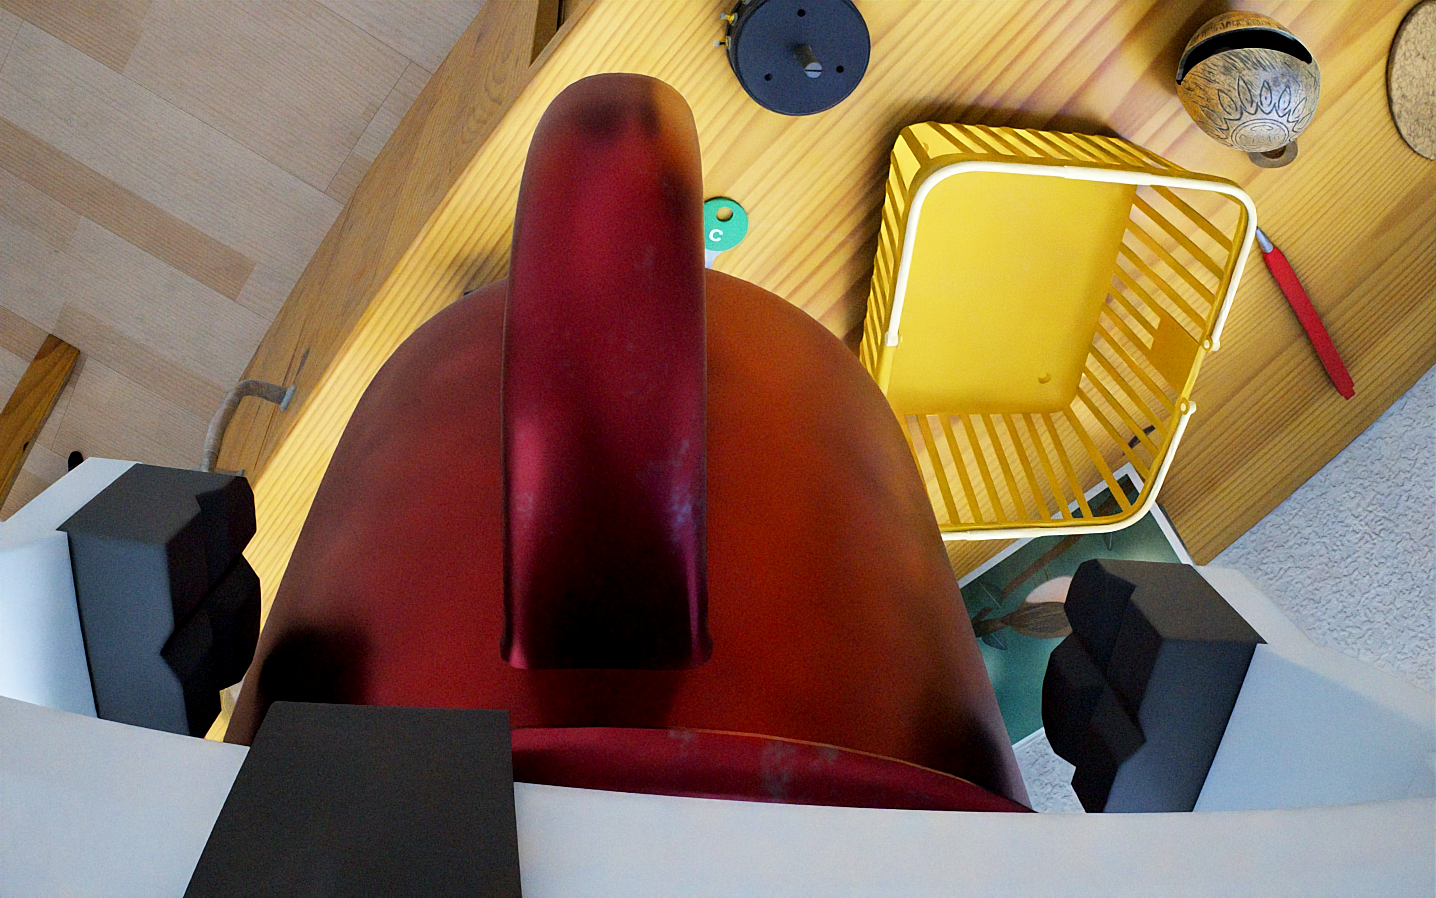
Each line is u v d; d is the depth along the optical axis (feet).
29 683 0.204
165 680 0.224
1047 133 1.304
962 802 0.198
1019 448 1.551
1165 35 1.247
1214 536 1.923
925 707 0.245
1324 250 1.503
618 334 0.190
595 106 0.217
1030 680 1.740
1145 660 0.238
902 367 1.556
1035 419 1.669
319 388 1.464
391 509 0.282
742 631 0.234
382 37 3.351
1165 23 1.235
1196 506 1.859
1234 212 1.443
